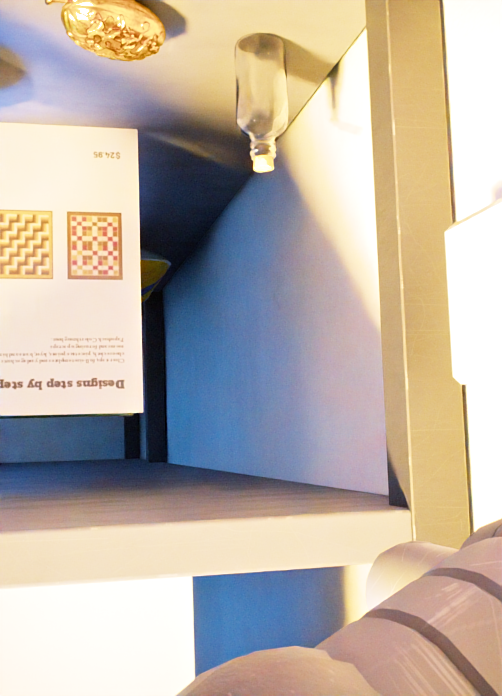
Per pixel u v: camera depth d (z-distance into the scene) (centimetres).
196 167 97.4
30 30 63.9
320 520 48.4
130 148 84.4
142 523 46.4
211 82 74.3
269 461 96.4
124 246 83.3
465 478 50.5
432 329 51.0
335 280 74.2
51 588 54.9
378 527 49.2
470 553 9.1
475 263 42.0
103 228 83.0
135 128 84.6
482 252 41.3
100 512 54.2
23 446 219.3
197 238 131.8
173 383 166.5
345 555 48.6
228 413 117.5
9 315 80.2
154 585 56.5
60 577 44.9
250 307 104.6
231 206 114.5
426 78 52.6
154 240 132.2
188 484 84.7
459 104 52.0
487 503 49.1
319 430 78.9
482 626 8.0
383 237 53.3
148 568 46.0
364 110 67.2
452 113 52.9
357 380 69.3
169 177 100.8
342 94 72.1
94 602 55.4
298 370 85.2
